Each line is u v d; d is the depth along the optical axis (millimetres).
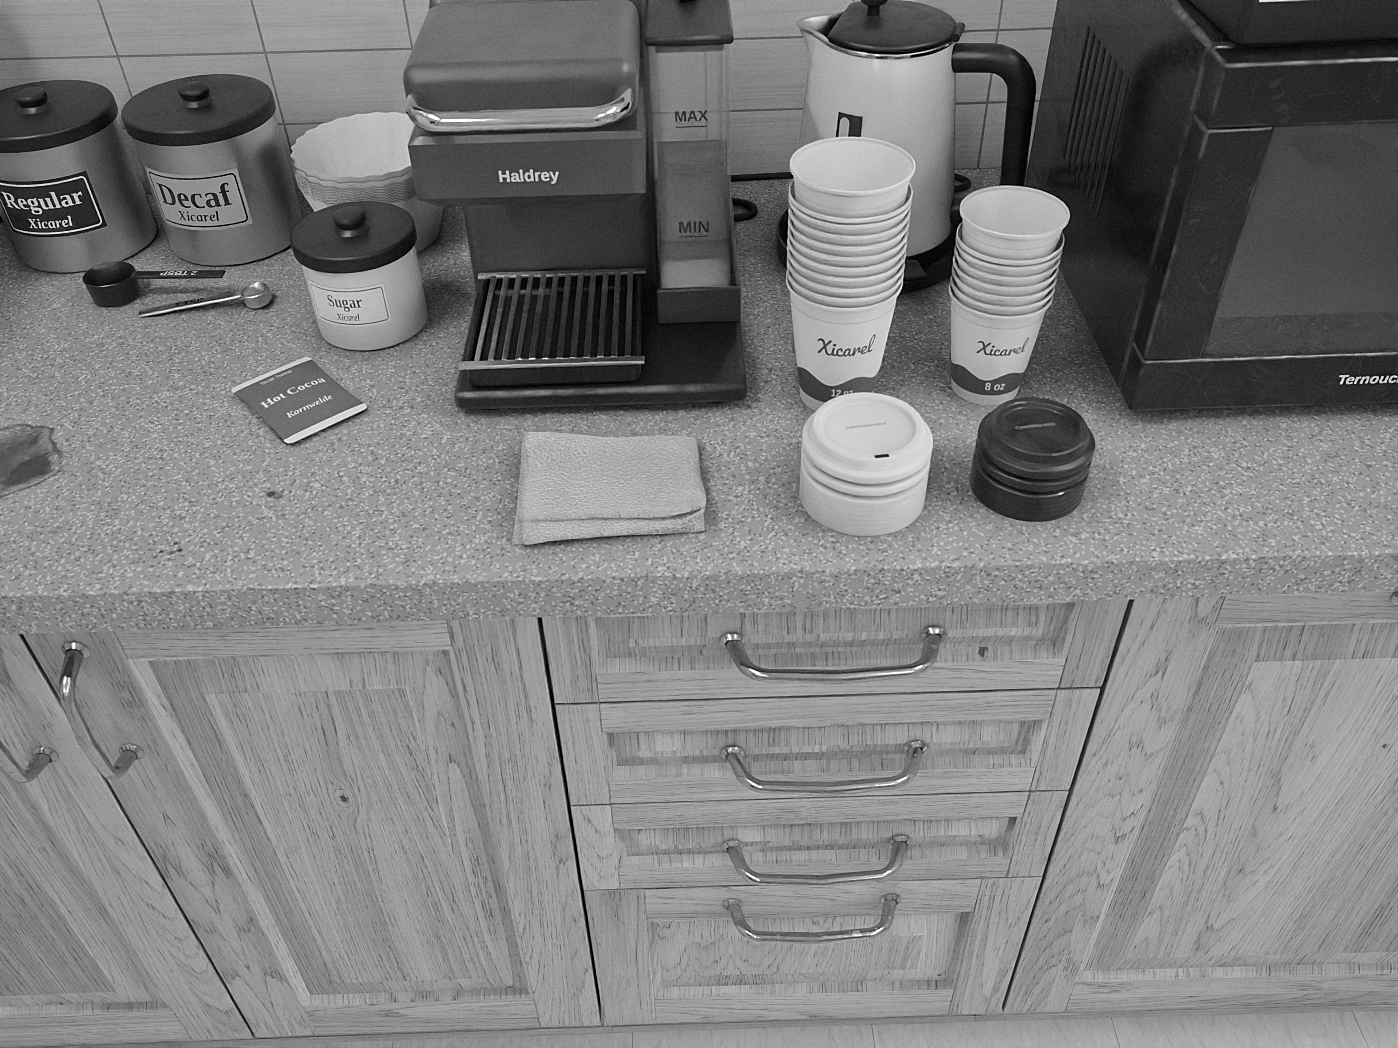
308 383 1012
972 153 1312
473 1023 1366
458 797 1086
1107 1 968
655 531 864
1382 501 881
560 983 1308
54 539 883
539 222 1034
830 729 1036
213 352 1066
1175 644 961
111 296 1118
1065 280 1095
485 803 1087
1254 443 936
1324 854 1171
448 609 859
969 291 912
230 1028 1359
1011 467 849
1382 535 854
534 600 855
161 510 905
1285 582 859
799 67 1245
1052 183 1124
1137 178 914
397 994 1328
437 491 915
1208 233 843
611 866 1157
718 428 966
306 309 1117
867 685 987
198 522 894
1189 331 897
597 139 837
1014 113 1035
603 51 820
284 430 967
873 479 829
